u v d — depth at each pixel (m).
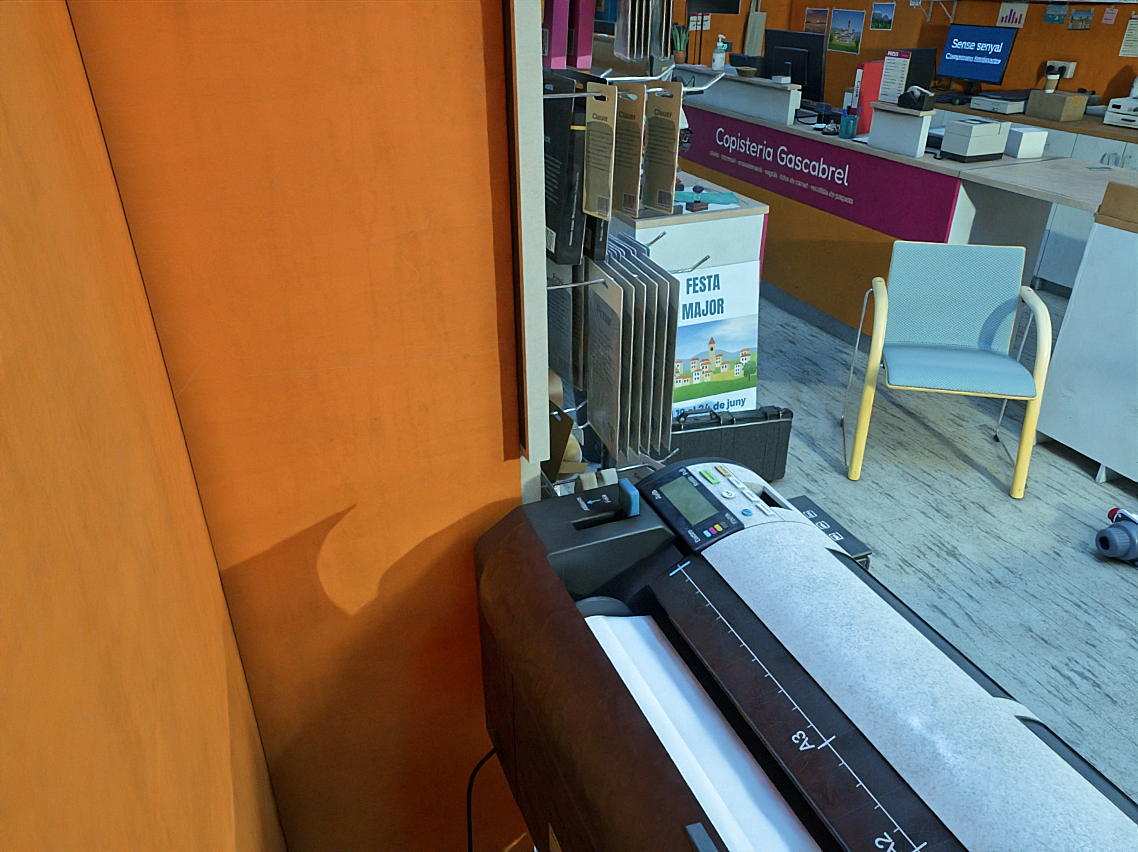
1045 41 5.310
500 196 0.980
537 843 1.113
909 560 2.760
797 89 4.658
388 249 0.957
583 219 1.087
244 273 0.910
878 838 0.761
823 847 0.814
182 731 0.568
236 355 0.946
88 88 0.778
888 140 3.836
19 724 0.271
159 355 0.888
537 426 1.103
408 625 1.212
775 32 4.701
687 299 3.226
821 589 0.988
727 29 7.291
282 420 1.000
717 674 0.948
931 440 3.453
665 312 1.081
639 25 0.943
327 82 0.859
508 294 1.039
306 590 1.119
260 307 0.932
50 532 0.348
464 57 0.898
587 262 1.166
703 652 0.976
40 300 0.414
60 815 0.294
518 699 1.059
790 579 1.006
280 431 1.006
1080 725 2.172
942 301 3.218
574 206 1.075
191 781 0.566
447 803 1.413
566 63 1.054
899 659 0.890
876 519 2.963
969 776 0.769
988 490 3.126
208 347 0.930
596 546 1.072
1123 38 4.880
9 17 0.492
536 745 1.013
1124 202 2.890
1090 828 0.721
